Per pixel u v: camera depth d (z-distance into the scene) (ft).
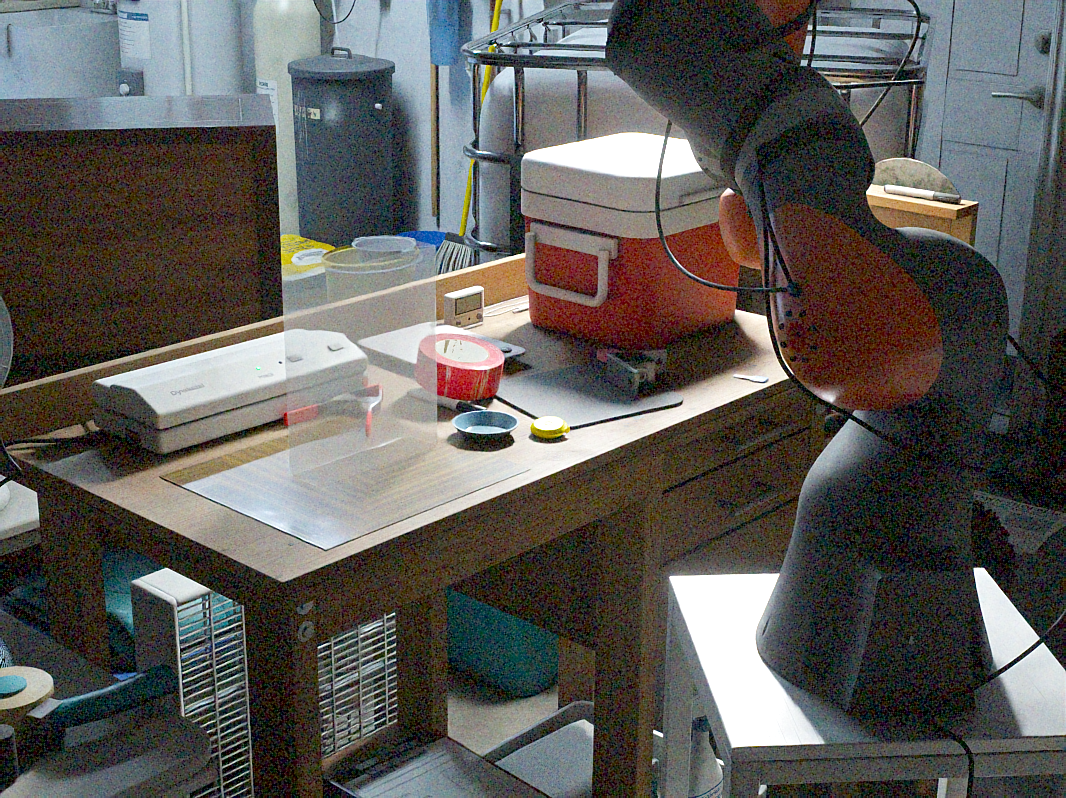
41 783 5.534
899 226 9.354
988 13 15.263
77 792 5.485
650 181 8.028
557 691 11.018
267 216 10.907
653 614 7.896
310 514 6.370
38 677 5.869
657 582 7.859
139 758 5.686
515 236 12.327
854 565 5.244
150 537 6.341
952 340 5.003
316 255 19.077
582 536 8.159
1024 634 5.748
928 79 15.835
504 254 12.410
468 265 18.744
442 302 8.853
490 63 12.012
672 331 8.452
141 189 10.742
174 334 11.093
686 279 8.423
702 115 5.552
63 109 11.220
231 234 10.942
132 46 20.672
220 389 7.100
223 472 6.771
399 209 20.849
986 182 15.679
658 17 5.634
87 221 10.747
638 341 8.330
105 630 7.309
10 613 9.659
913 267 4.995
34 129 10.495
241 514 6.374
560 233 8.374
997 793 9.902
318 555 6.025
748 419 8.137
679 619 5.976
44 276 10.812
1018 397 15.516
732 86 5.467
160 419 6.851
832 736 5.095
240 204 10.889
